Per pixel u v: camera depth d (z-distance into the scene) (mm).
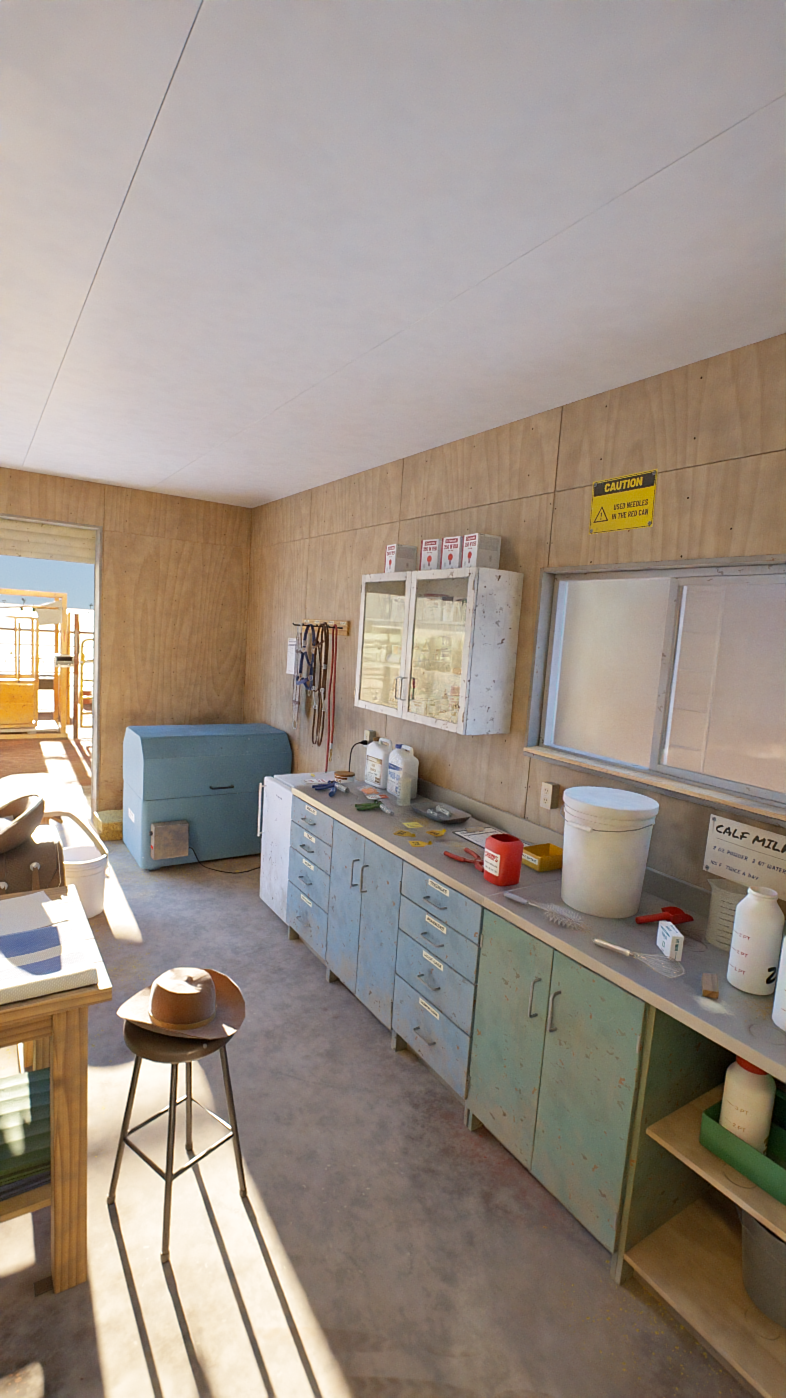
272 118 1283
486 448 3165
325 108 1250
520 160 1353
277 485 4754
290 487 4793
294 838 3593
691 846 2279
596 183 1405
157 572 5422
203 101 1251
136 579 5339
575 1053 1928
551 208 1499
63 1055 1623
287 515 5143
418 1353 1615
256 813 4938
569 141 1291
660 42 1061
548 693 2930
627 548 2492
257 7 1048
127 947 3511
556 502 2791
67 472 4774
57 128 1344
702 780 2319
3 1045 1563
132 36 1115
